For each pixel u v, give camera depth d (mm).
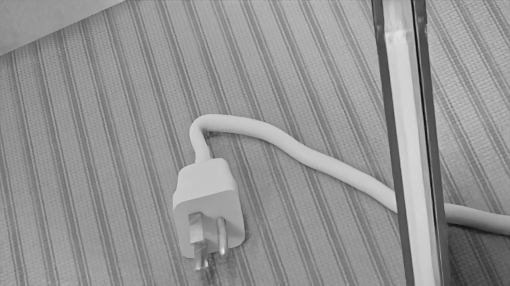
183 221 646
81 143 720
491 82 687
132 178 697
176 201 643
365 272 632
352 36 727
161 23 764
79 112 735
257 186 677
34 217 695
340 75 711
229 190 640
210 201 642
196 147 685
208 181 647
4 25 775
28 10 775
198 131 692
